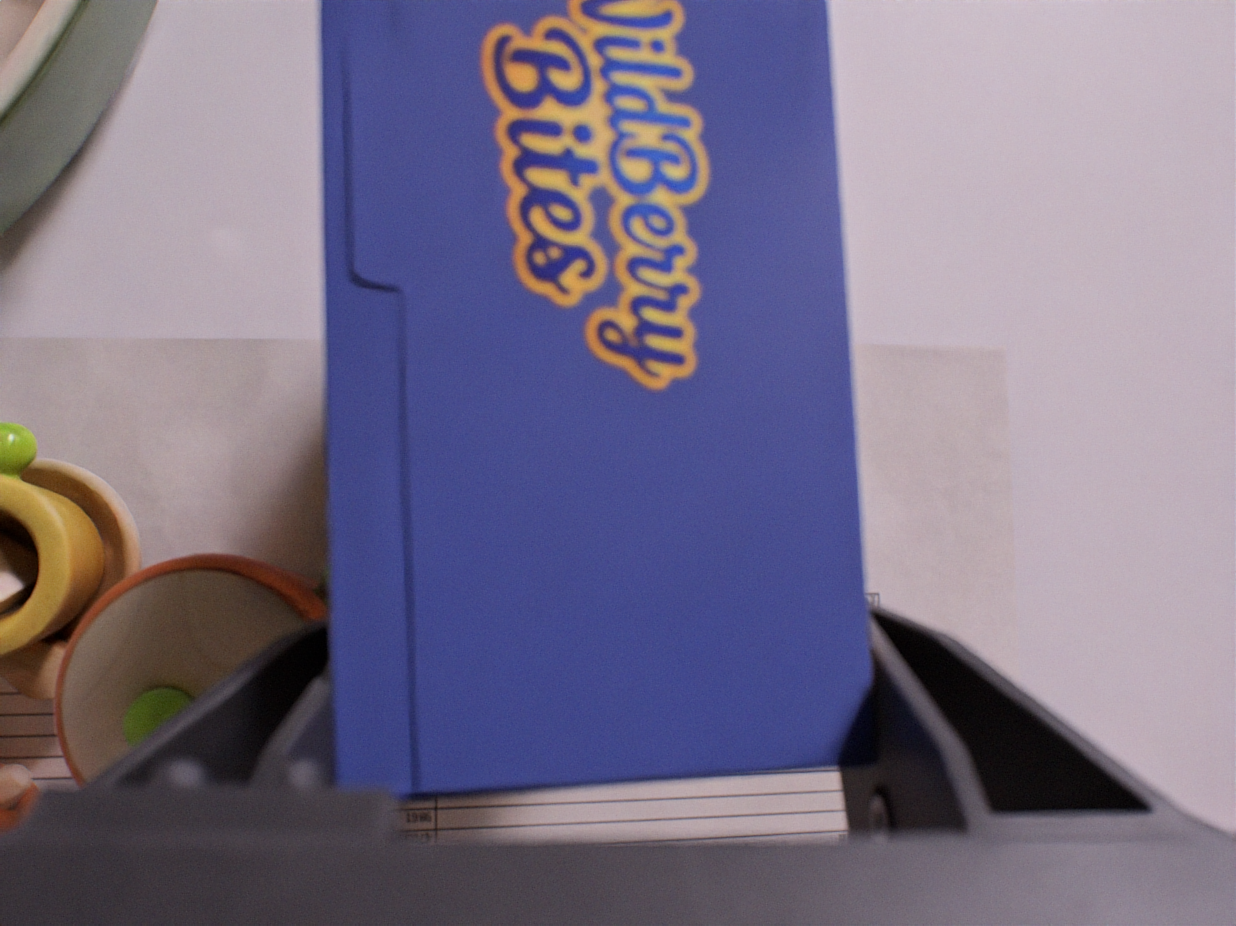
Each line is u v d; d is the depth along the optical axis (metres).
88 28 0.239
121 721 0.197
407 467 0.094
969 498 0.309
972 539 0.308
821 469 0.098
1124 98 0.327
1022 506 0.311
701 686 0.095
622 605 0.095
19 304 0.282
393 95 0.096
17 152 0.241
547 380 0.096
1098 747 0.091
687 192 0.099
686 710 0.095
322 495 0.287
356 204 0.095
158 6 0.293
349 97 0.096
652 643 0.095
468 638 0.093
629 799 0.290
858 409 0.307
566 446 0.095
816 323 0.100
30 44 0.224
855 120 0.315
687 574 0.096
